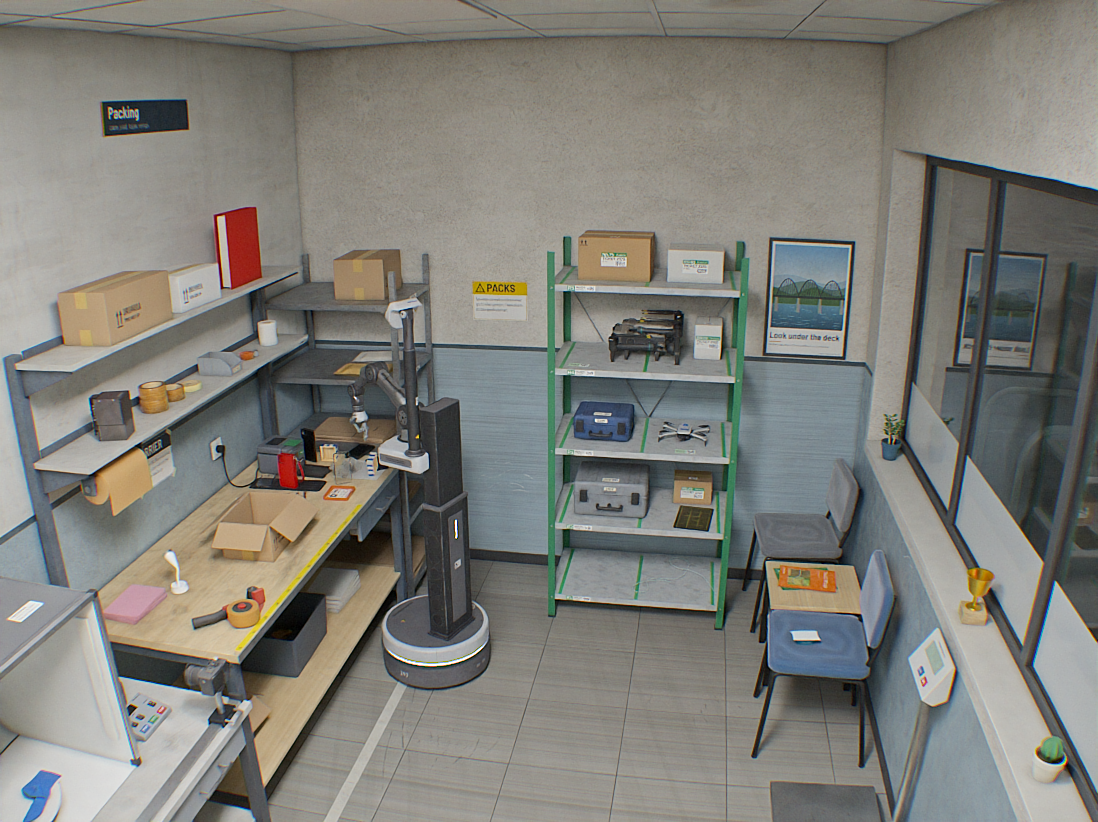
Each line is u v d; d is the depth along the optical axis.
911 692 3.079
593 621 4.568
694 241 4.386
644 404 4.719
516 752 3.601
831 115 4.049
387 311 3.477
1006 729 2.165
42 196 2.710
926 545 3.201
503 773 3.477
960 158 2.781
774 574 4.082
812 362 4.466
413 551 4.999
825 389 4.498
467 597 4.090
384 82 4.414
